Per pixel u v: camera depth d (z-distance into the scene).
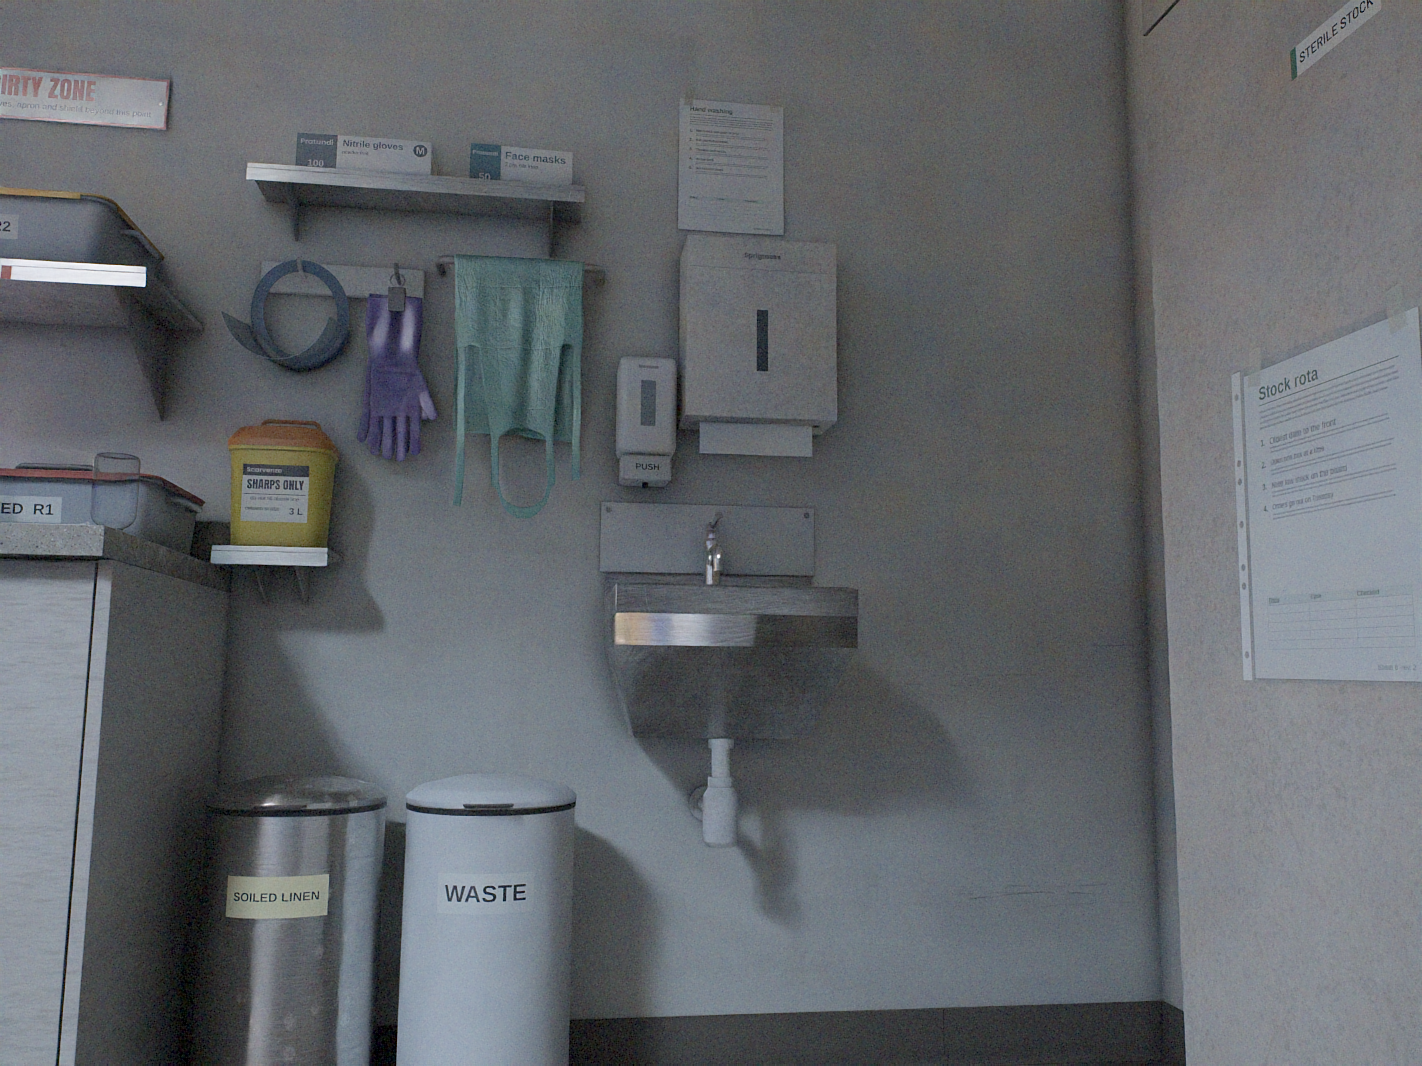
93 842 1.472
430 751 2.099
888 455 2.299
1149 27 1.256
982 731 2.255
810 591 1.869
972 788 2.237
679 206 2.299
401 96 2.248
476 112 2.266
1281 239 1.017
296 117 2.213
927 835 2.213
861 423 2.299
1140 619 2.332
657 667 1.856
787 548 2.239
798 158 2.352
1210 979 1.093
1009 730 2.263
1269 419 1.025
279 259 2.173
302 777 1.827
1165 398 1.202
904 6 2.431
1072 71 2.470
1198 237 1.149
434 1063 1.727
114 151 2.154
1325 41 0.965
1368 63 0.914
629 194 2.290
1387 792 0.872
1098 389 2.384
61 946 1.446
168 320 2.067
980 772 2.244
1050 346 2.380
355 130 2.226
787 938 2.149
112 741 1.527
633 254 2.275
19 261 1.804
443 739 2.105
